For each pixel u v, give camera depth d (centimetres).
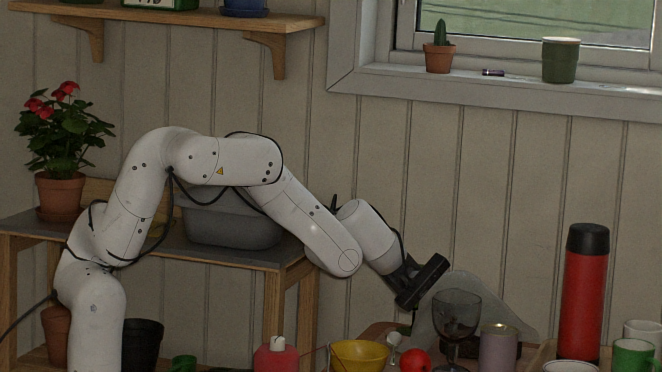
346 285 314.5
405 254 261.5
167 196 323.0
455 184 301.9
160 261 329.1
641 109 283.9
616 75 296.2
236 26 284.7
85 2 303.6
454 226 303.8
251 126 314.9
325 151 310.1
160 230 309.2
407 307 256.8
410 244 307.5
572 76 291.2
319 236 247.2
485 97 294.2
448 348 271.8
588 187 292.0
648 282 291.5
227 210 293.0
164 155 239.2
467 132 298.5
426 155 302.5
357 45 301.5
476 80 294.0
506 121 295.2
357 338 286.3
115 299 236.6
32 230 306.2
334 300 316.0
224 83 315.2
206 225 298.1
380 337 287.2
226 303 325.3
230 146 235.1
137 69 321.8
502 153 296.8
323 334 318.5
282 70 308.0
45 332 320.7
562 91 288.4
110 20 321.7
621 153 288.8
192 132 238.6
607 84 294.0
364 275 312.5
